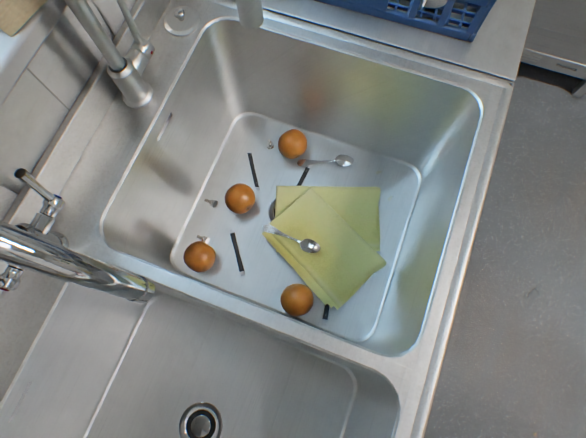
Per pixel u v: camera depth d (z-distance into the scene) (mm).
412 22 725
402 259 867
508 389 1374
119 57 606
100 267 303
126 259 618
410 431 539
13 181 574
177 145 793
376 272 904
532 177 1598
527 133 1655
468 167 650
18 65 487
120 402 838
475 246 1522
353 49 721
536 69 1744
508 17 736
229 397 836
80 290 648
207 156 948
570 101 1694
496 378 1385
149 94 695
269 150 1000
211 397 837
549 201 1567
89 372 759
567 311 1445
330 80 807
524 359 1401
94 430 824
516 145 1641
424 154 913
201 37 745
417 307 637
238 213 919
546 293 1465
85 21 526
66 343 659
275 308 887
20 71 492
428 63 708
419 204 900
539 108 1688
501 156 1628
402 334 661
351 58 730
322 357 853
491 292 1471
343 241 902
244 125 1023
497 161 1622
